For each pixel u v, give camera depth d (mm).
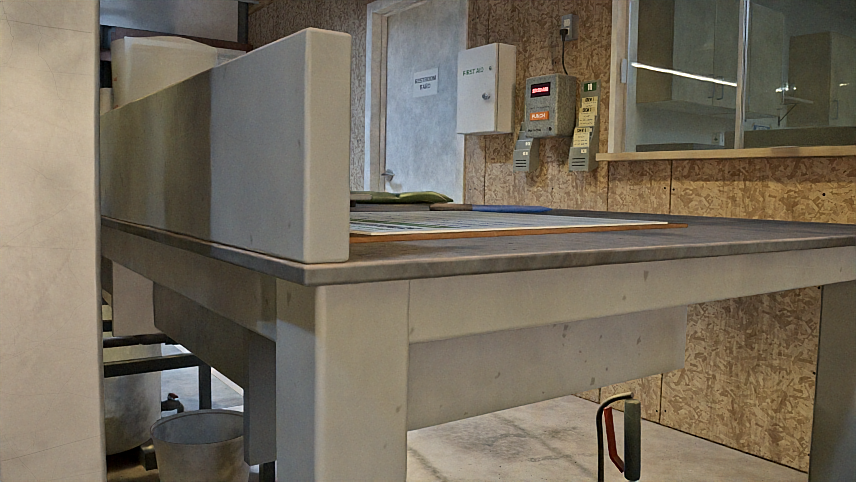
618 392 2885
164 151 378
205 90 317
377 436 291
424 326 309
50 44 254
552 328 626
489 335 582
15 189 251
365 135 4520
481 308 327
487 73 3323
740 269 456
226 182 296
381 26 4461
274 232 254
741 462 2349
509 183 3411
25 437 258
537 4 3218
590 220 522
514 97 3354
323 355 274
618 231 460
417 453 2399
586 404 2983
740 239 404
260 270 267
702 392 2559
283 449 303
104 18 5514
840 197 2139
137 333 858
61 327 263
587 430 2658
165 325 809
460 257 273
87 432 271
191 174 338
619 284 385
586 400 3040
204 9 5928
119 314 844
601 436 1128
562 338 634
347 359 280
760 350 2369
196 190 331
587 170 2912
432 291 310
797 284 504
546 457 2382
